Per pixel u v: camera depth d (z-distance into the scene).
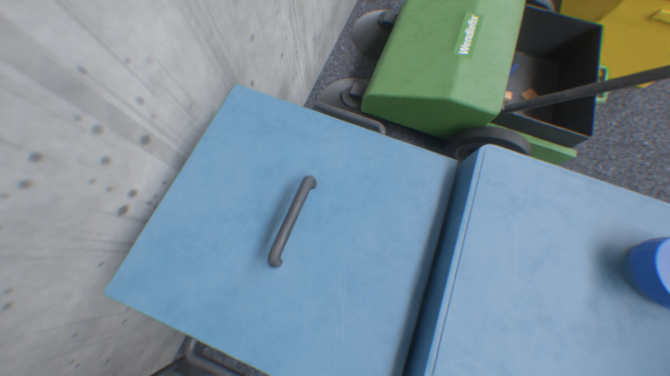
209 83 0.475
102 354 0.467
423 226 0.345
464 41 0.779
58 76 0.264
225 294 0.318
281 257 0.332
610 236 0.308
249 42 0.544
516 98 0.930
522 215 0.316
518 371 0.264
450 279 0.292
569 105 0.832
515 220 0.314
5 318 0.298
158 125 0.402
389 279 0.324
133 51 0.326
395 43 0.886
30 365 0.347
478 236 0.307
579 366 0.266
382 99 0.823
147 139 0.392
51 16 0.243
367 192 0.360
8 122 0.242
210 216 0.348
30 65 0.242
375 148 0.381
